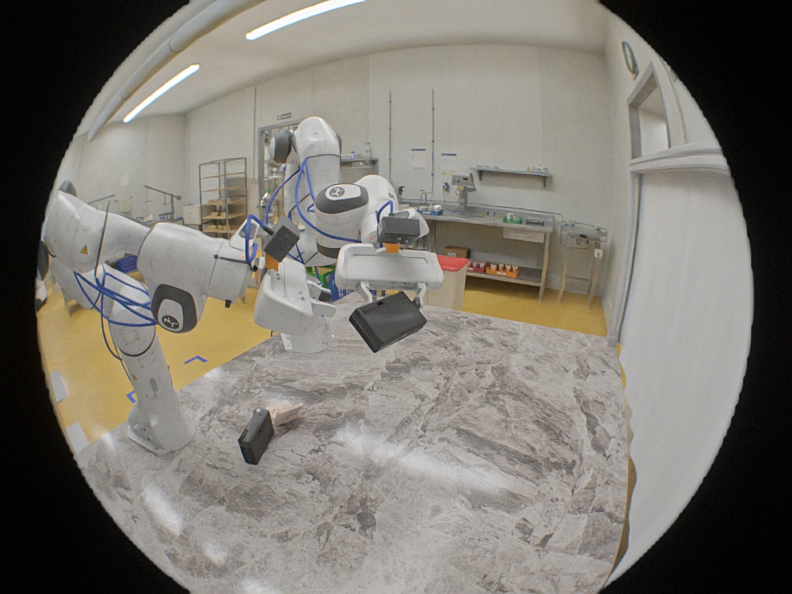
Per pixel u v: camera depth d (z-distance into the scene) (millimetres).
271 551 471
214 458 681
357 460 726
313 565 456
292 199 1049
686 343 499
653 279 806
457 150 4307
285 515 562
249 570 415
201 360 2559
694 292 483
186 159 6830
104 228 401
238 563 424
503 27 2955
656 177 792
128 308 471
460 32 3332
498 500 602
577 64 3169
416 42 3830
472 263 4265
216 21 1675
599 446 706
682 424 404
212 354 2666
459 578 432
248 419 833
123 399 1909
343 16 2871
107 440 623
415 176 4676
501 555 470
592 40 2544
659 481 408
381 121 4622
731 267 297
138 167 5790
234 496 586
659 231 766
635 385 820
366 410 900
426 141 4446
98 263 422
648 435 589
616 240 3330
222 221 6730
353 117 4782
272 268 508
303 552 481
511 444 760
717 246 359
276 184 10263
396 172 4778
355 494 631
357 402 932
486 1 2312
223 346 2807
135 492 500
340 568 456
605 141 3396
